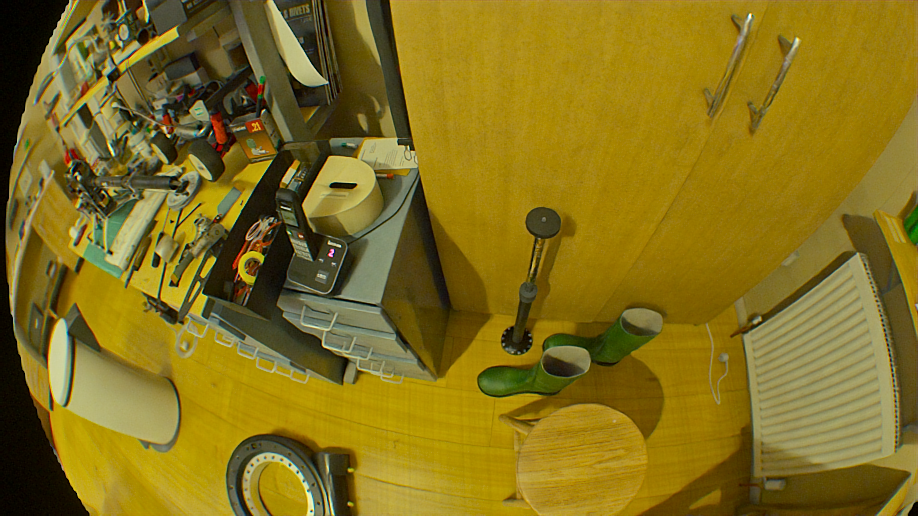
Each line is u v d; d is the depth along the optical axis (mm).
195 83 718
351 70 803
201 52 674
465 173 610
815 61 288
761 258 729
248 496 695
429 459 930
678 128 459
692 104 417
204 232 475
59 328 331
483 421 1015
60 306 916
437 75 443
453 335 1189
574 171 574
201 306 432
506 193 644
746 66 344
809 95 339
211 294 436
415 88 464
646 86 412
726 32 308
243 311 459
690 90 399
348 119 955
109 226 525
